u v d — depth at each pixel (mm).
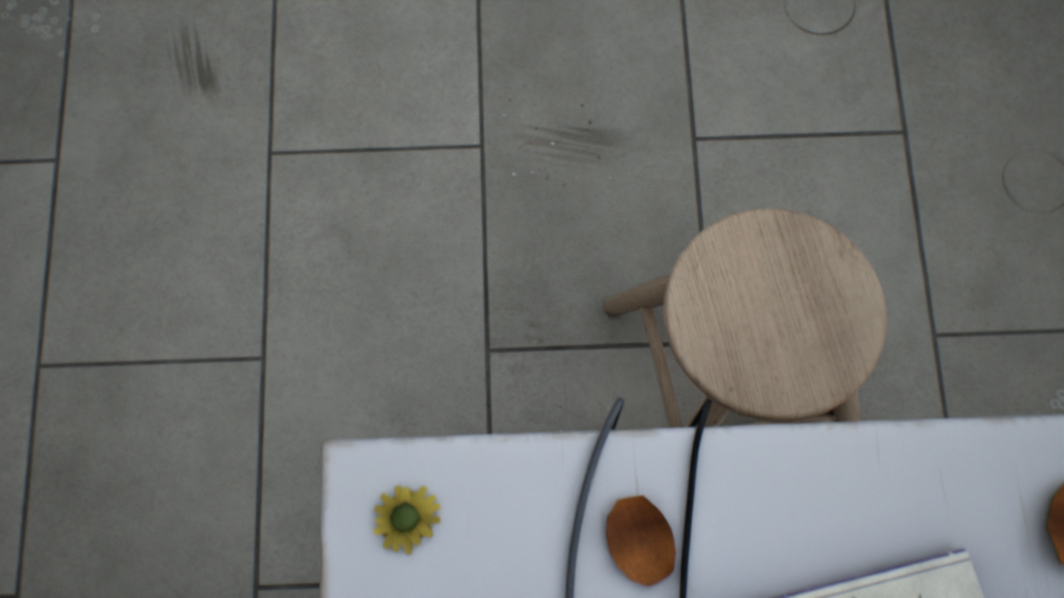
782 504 834
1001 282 1638
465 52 1748
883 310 1294
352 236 1662
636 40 1753
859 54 1745
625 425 1580
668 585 817
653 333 1491
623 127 1711
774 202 1675
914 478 839
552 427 1579
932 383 1596
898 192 1679
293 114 1719
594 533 828
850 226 1664
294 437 1577
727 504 834
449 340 1616
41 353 1613
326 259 1652
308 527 1541
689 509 827
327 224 1668
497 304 1631
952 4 1770
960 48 1747
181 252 1656
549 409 1587
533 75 1737
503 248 1656
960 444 846
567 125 1712
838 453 844
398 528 819
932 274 1642
